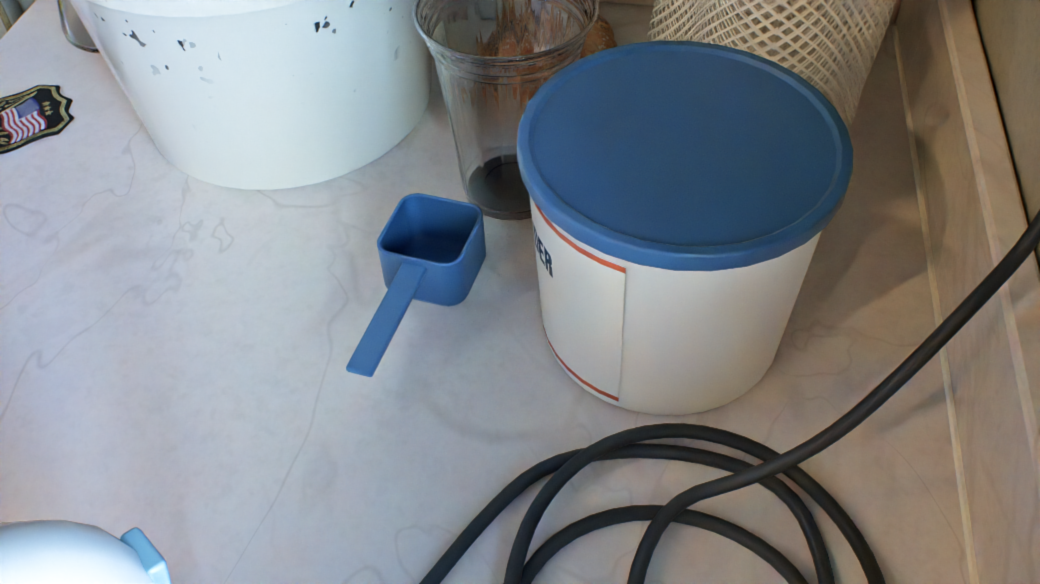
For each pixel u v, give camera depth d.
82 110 0.643
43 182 0.596
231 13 0.472
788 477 0.442
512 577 0.401
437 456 0.457
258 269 0.541
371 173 0.592
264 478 0.452
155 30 0.485
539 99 0.434
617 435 0.447
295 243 0.554
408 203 0.528
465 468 0.453
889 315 0.507
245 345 0.505
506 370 0.490
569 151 0.413
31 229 0.568
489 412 0.473
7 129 0.627
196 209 0.575
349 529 0.433
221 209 0.575
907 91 0.626
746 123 0.422
